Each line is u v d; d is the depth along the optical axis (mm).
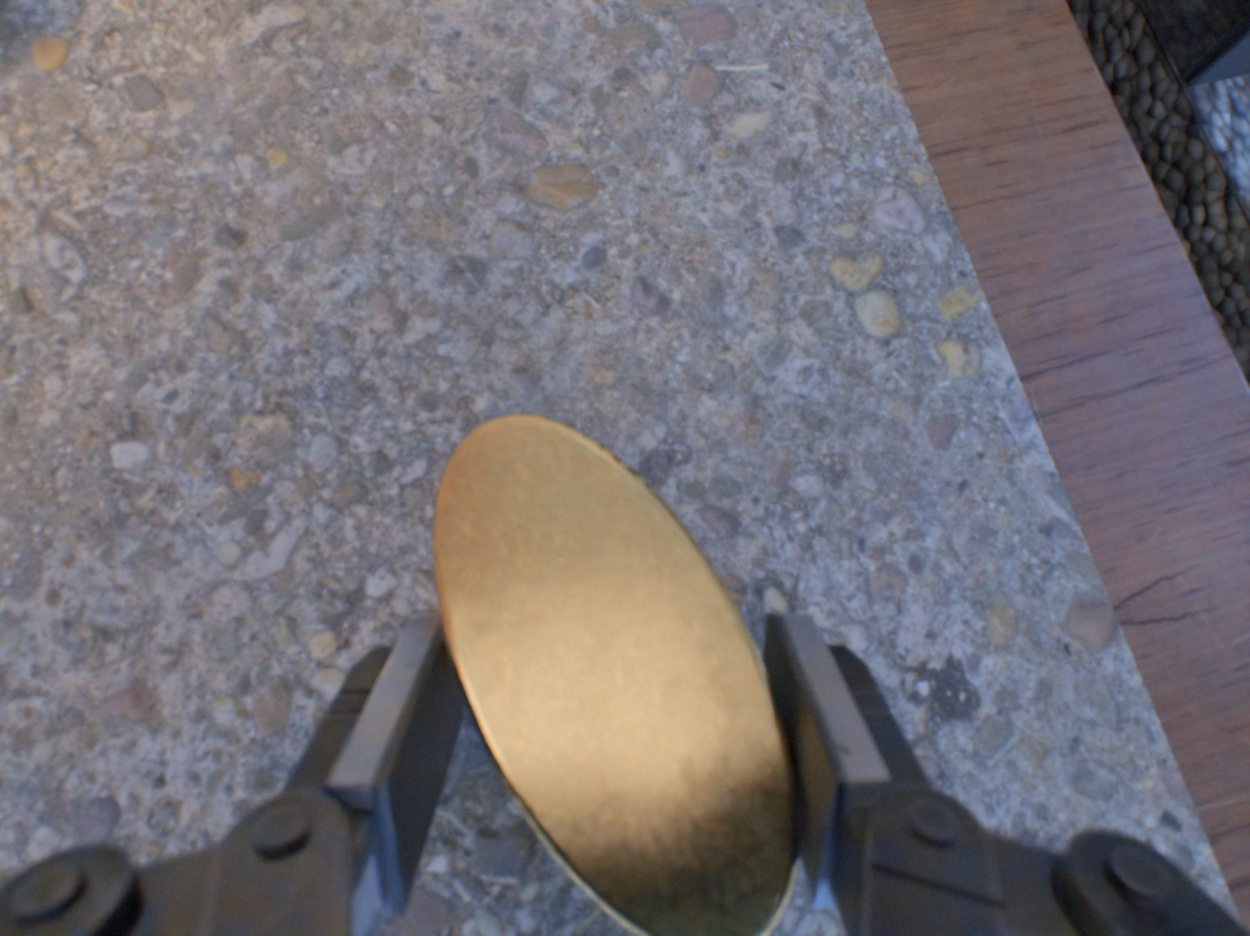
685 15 161
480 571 96
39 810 117
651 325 144
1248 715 137
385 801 77
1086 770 131
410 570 130
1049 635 136
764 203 152
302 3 154
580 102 154
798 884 123
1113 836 70
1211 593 141
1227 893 128
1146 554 142
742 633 97
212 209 142
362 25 154
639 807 91
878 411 144
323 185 145
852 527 138
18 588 124
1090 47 241
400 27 155
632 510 99
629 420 139
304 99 149
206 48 150
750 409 142
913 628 134
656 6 161
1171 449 148
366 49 153
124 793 118
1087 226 158
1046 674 134
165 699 122
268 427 133
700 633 96
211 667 124
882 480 140
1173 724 135
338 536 130
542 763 91
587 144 152
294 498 131
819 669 96
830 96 159
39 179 141
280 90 149
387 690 90
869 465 141
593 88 155
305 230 143
